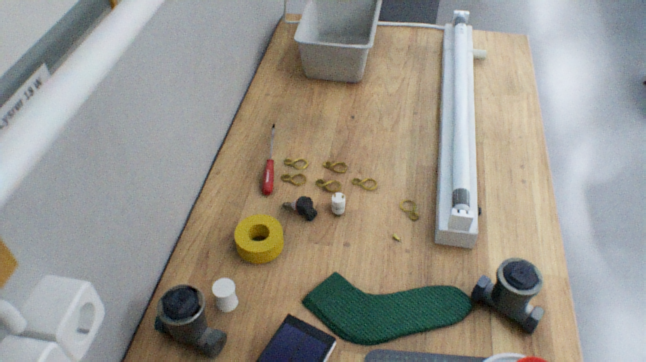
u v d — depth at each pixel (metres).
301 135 1.014
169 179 0.788
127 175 0.659
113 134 0.613
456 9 3.080
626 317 1.701
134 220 0.693
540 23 2.970
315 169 0.950
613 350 1.623
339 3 1.209
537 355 0.706
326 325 0.737
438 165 0.942
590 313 1.711
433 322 0.730
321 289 0.766
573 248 1.891
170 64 0.739
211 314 0.749
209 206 0.889
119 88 0.613
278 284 0.783
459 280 0.788
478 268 0.802
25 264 0.489
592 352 1.619
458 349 0.712
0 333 0.468
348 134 1.016
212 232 0.851
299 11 1.564
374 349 0.709
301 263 0.809
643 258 1.861
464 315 0.739
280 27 1.289
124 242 0.674
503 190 0.914
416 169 0.950
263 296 0.769
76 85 0.353
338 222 0.865
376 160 0.966
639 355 1.612
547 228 0.856
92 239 0.598
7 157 0.301
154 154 0.727
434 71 1.160
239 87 1.074
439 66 1.173
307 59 1.098
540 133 1.017
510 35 1.263
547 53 2.760
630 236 1.928
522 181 0.929
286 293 0.772
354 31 1.245
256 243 0.799
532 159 0.967
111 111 0.602
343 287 0.768
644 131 2.331
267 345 0.693
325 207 0.887
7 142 0.306
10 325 0.457
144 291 0.753
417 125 1.034
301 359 0.680
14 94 0.446
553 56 2.740
